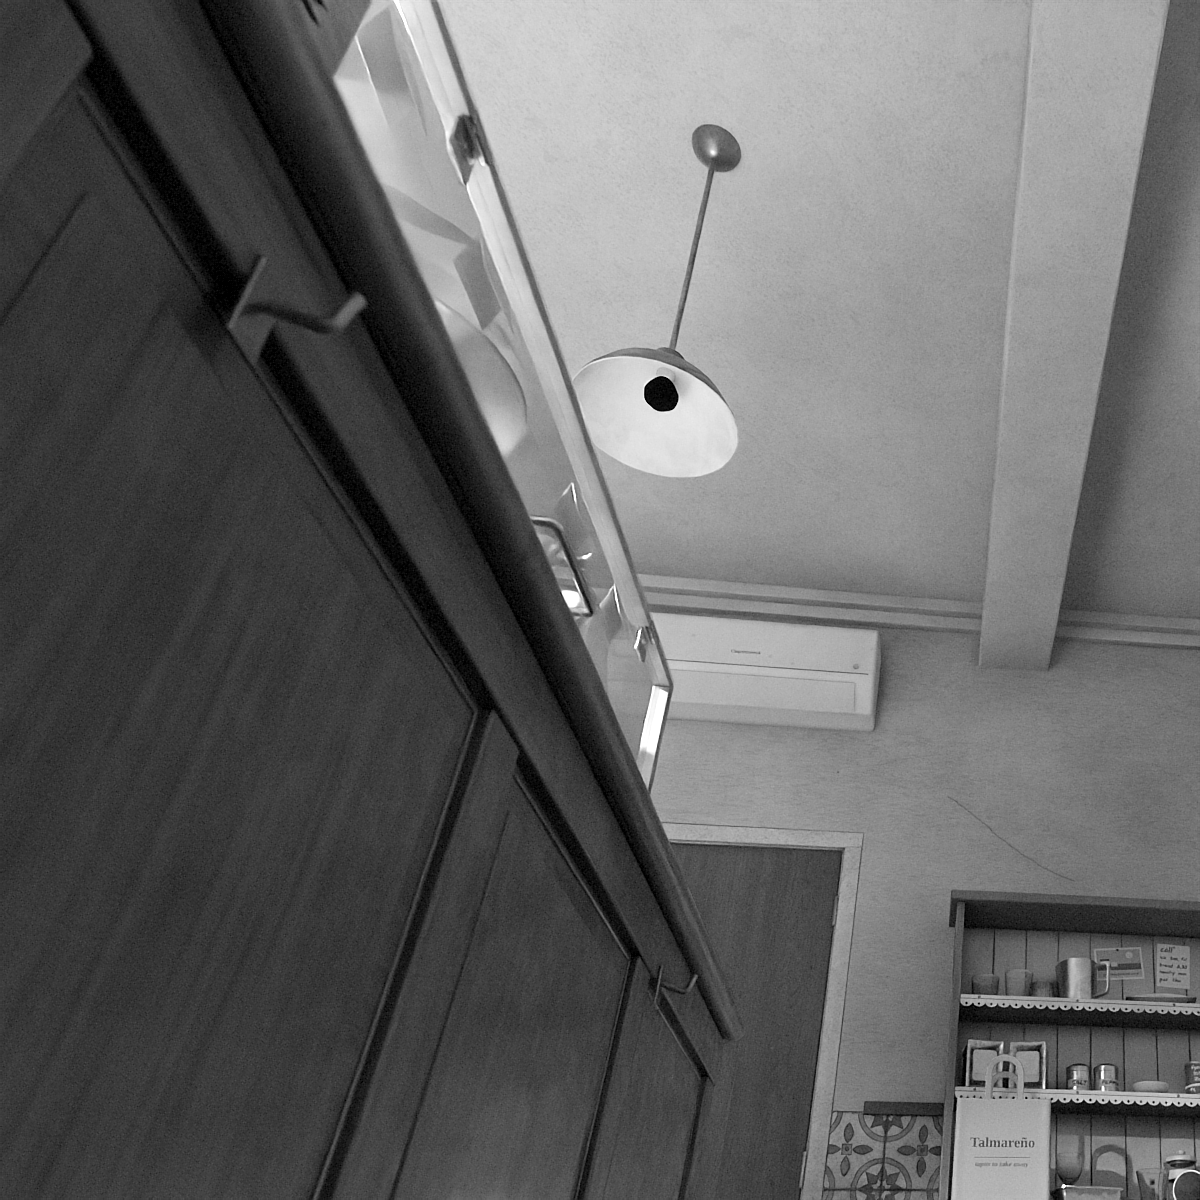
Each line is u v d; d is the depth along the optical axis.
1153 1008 3.205
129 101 0.531
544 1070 1.160
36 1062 0.520
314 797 0.717
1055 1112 3.204
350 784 0.756
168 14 0.548
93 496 0.531
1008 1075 3.007
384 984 0.825
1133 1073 3.299
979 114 2.560
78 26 0.502
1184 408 3.264
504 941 1.029
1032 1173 2.741
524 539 0.906
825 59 2.468
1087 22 2.171
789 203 2.742
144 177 0.558
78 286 0.518
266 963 0.681
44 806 0.514
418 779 0.847
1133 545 3.767
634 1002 1.441
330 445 0.705
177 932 0.604
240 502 0.632
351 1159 0.780
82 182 0.521
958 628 3.998
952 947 3.445
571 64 2.489
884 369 3.151
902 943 3.433
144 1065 0.588
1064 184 2.435
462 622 0.873
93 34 0.507
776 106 2.552
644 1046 1.542
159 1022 0.596
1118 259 2.584
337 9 0.744
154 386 0.565
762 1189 3.072
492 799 0.958
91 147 0.526
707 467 2.337
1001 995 3.364
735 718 3.706
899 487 3.539
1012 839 3.648
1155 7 2.150
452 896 0.896
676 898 1.504
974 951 3.421
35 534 0.501
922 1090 3.228
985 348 3.088
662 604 3.894
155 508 0.569
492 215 1.005
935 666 3.941
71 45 0.498
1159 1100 3.081
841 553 3.808
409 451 0.782
